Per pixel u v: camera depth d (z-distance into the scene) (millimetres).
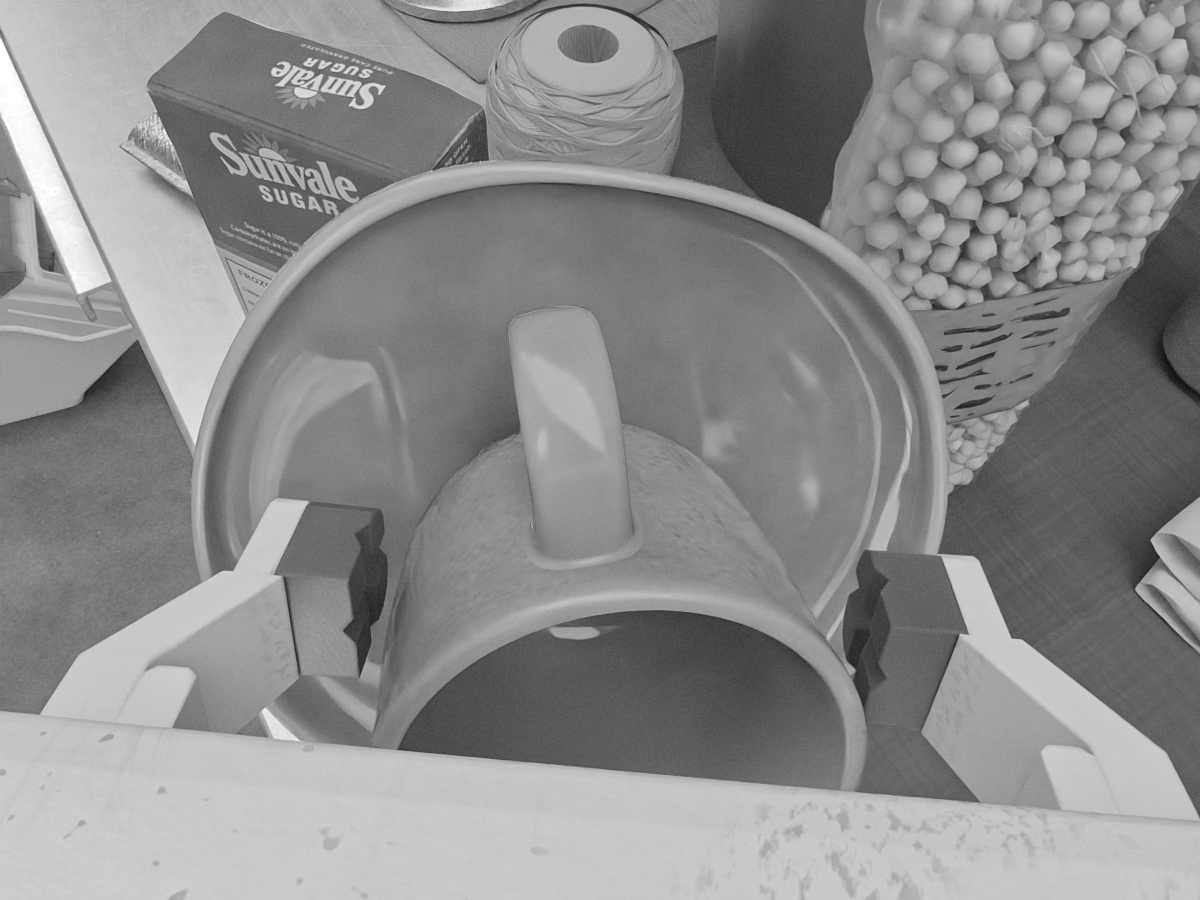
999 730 114
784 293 159
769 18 414
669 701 167
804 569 190
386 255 147
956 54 215
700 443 173
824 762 132
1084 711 106
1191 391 439
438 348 158
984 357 302
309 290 146
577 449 105
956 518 404
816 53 403
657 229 151
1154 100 226
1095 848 83
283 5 571
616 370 164
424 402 163
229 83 271
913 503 178
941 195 238
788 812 85
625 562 114
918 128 230
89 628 1207
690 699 164
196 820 81
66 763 85
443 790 85
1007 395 331
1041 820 86
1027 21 219
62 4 568
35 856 78
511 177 138
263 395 157
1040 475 415
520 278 153
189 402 427
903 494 179
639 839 82
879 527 184
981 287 288
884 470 178
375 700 194
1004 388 323
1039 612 382
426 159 258
